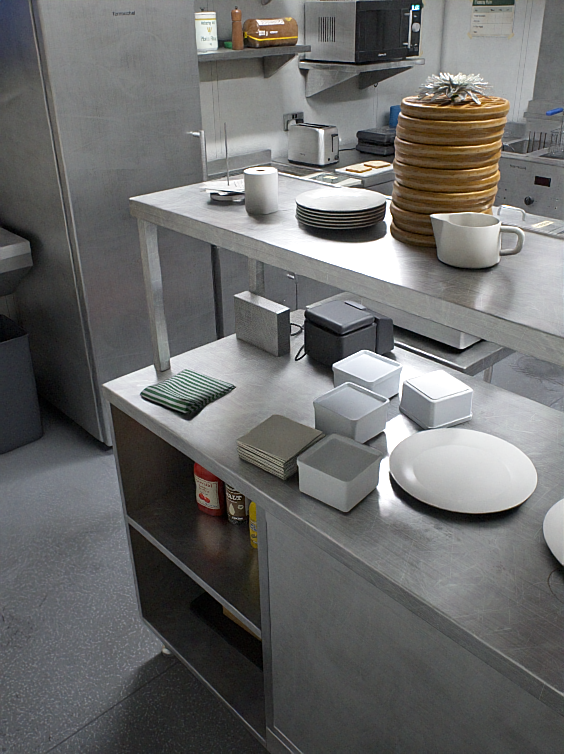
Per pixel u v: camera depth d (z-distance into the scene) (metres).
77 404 3.095
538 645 0.990
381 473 1.350
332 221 1.273
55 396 3.264
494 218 1.131
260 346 1.830
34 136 2.545
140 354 2.941
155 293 1.642
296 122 3.970
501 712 1.029
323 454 1.294
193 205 1.479
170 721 1.903
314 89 3.900
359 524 1.222
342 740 1.404
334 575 1.232
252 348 1.839
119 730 1.882
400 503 1.270
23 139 2.620
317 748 1.495
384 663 1.208
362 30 3.551
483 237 1.086
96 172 2.540
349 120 4.268
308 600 1.323
